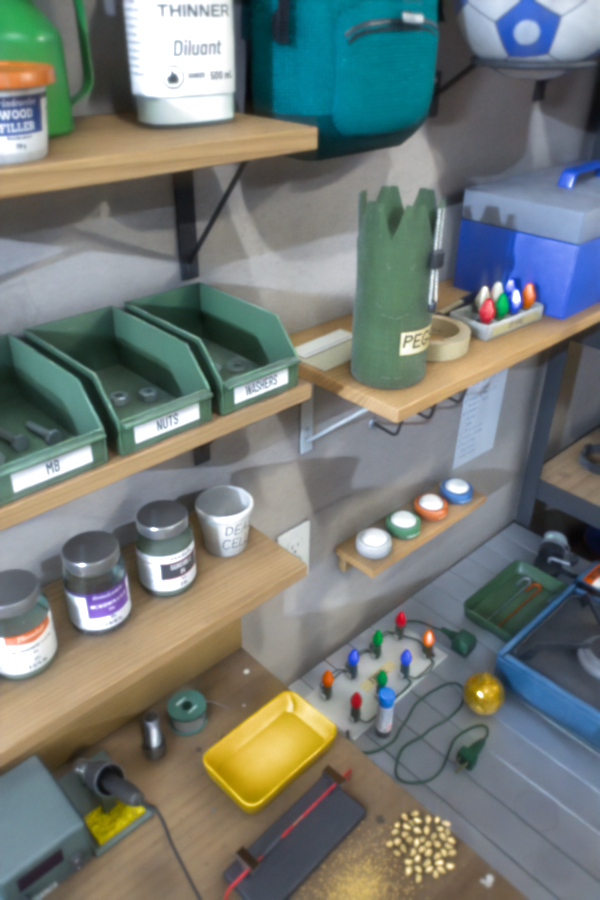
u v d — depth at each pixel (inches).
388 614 57.51
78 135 23.79
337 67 27.51
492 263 43.42
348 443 47.25
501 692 48.44
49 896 32.55
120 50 27.55
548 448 69.63
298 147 25.67
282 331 30.16
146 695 40.35
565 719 47.89
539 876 40.74
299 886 32.74
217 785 37.03
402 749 47.14
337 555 51.62
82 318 29.99
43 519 33.40
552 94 47.51
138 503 36.95
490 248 43.16
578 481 64.63
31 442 26.45
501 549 64.38
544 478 64.98
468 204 43.18
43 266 28.75
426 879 33.27
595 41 32.41
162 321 29.39
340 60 27.38
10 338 28.04
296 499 45.80
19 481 23.51
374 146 31.71
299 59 27.44
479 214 42.89
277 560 36.48
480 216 42.89
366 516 52.22
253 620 47.74
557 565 60.75
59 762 37.70
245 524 36.04
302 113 28.25
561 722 48.27
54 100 22.88
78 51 26.55
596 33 31.98
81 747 38.40
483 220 42.84
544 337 39.40
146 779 37.29
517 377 59.65
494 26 32.32
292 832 34.45
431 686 51.61
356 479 49.51
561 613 53.89
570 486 63.96
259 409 29.51
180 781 37.21
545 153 49.63
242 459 40.95
